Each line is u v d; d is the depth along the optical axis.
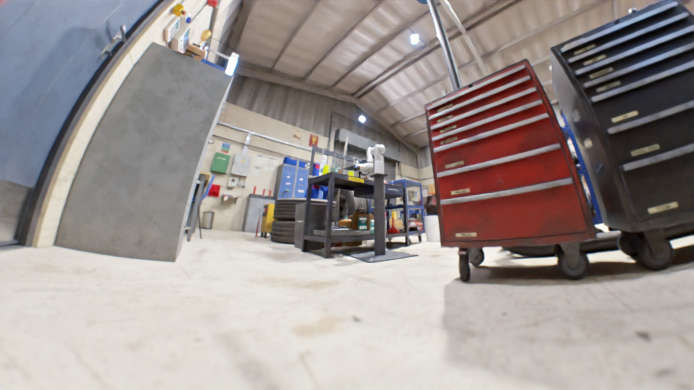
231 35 3.908
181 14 1.014
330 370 0.257
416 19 4.832
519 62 0.867
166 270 0.601
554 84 0.960
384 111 9.157
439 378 0.233
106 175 0.600
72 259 0.327
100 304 0.218
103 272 0.362
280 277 0.835
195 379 0.164
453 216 0.887
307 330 0.392
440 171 1.012
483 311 0.464
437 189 0.992
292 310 0.497
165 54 0.940
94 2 0.360
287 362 0.264
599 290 0.394
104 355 0.115
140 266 0.545
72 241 0.403
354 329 0.414
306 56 5.519
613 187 0.526
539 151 0.691
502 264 0.966
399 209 2.818
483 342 0.319
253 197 4.140
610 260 0.593
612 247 0.720
